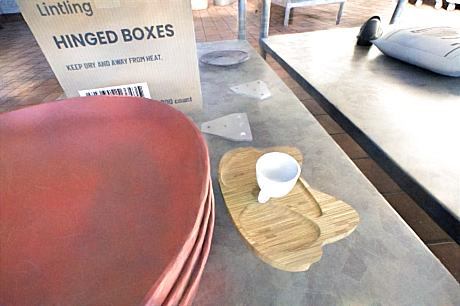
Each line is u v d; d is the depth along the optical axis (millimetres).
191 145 253
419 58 710
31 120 312
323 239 293
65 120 328
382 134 480
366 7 3139
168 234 259
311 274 275
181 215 262
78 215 303
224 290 268
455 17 2294
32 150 324
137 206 305
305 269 278
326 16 2853
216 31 2609
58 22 433
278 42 1109
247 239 300
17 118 304
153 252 250
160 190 308
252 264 289
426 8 2756
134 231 277
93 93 529
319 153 447
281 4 2399
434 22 2198
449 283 259
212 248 310
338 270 276
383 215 331
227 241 316
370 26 920
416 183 377
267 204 346
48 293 229
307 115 560
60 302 221
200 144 211
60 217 302
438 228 573
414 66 754
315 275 274
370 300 250
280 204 340
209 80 783
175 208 278
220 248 309
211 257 300
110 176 344
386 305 246
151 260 242
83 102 320
